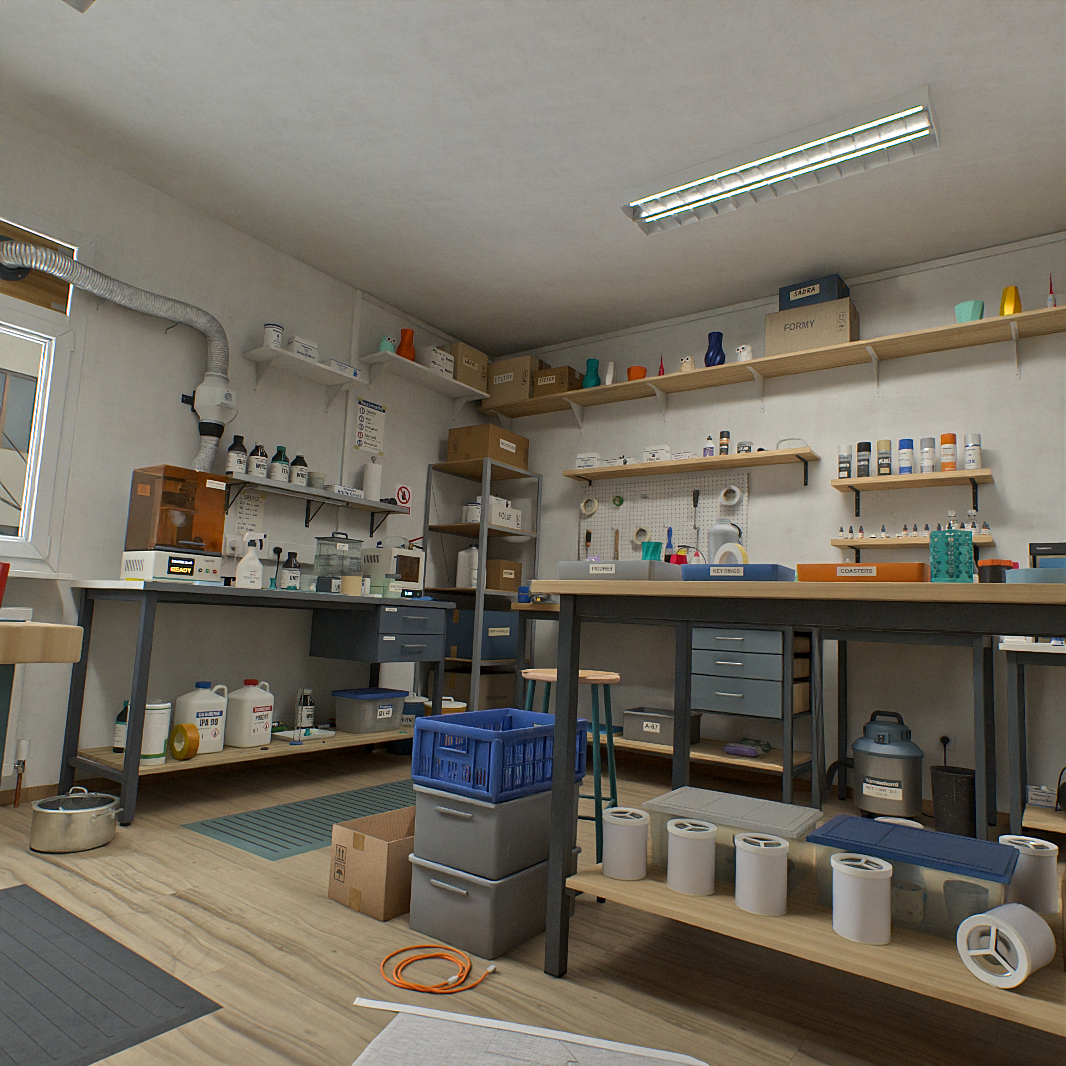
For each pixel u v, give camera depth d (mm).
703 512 4234
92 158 3155
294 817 2823
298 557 3896
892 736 3178
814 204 3256
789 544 3947
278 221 3611
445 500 4899
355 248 3843
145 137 3007
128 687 3214
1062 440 3288
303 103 2761
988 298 3527
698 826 1689
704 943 1878
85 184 3129
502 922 1763
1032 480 3336
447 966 1690
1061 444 3288
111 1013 1423
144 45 2511
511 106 2725
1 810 2751
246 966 1645
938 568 1295
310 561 3957
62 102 2819
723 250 3688
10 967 1581
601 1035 1436
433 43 2442
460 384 4692
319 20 2369
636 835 1695
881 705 3591
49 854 2303
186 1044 1343
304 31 2417
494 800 1764
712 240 3598
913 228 3409
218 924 1855
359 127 2883
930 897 1662
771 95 2606
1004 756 3276
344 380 4013
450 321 4735
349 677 4203
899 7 2218
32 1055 1281
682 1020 1505
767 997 1616
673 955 1801
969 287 3581
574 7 2273
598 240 3648
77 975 1561
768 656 3355
